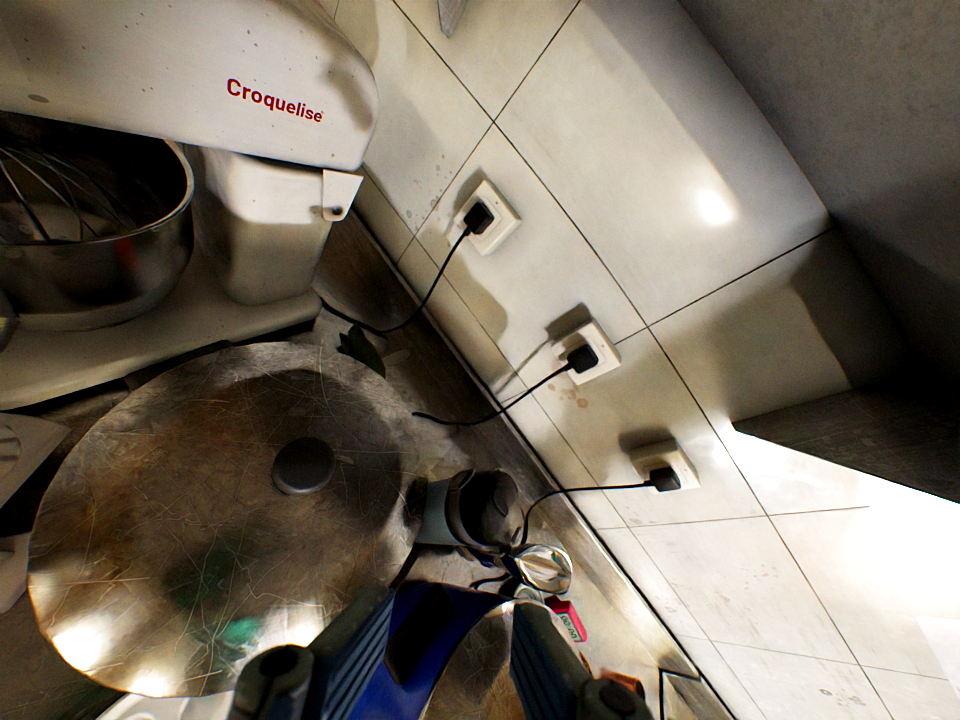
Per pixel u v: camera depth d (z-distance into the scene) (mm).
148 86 141
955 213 144
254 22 149
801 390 312
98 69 124
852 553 346
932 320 203
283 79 182
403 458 254
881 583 340
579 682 57
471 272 495
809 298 277
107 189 261
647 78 273
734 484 400
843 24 136
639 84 279
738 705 592
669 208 313
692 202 299
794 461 344
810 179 239
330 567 175
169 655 120
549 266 420
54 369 226
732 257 300
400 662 213
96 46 118
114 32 118
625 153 313
